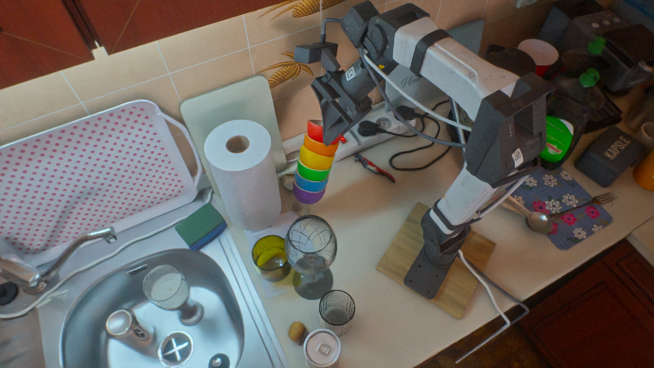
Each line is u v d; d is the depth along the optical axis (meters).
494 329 1.647
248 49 0.781
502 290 0.842
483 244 0.901
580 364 1.331
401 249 0.894
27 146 0.705
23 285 0.816
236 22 0.726
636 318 1.051
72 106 0.695
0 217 0.776
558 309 1.325
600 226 0.941
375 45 0.644
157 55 0.701
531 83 0.510
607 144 0.986
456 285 0.850
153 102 0.769
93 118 0.727
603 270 1.085
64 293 0.854
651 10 0.988
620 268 1.036
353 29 0.706
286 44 0.816
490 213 0.961
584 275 1.154
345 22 0.714
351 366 0.778
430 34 0.578
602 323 1.171
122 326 0.850
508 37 1.174
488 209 0.706
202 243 0.908
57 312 0.832
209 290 1.010
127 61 0.683
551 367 1.569
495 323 1.660
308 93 0.954
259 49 0.794
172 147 0.850
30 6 0.284
